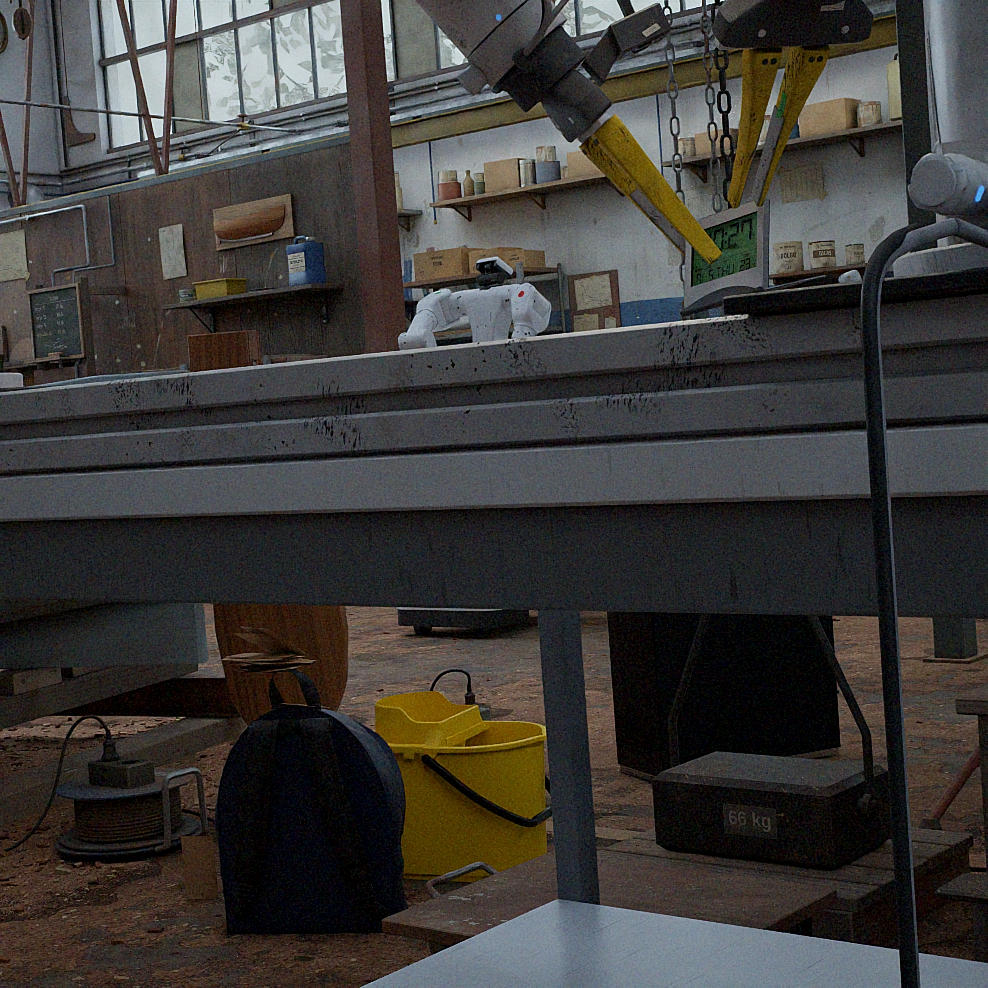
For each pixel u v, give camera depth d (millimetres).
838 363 579
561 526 645
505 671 5736
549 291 12125
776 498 577
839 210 10657
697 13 11234
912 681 4982
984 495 542
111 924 3109
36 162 15273
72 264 10604
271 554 743
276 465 722
